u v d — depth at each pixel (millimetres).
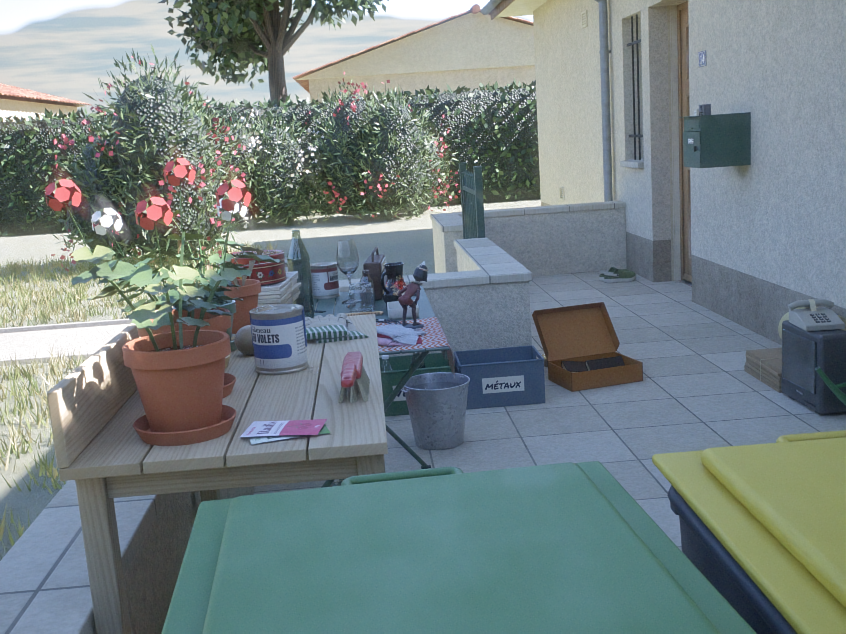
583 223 8577
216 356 1537
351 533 975
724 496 1069
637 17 7959
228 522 1030
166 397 1525
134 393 1888
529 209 8507
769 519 959
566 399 4706
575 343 5154
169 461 1469
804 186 5069
